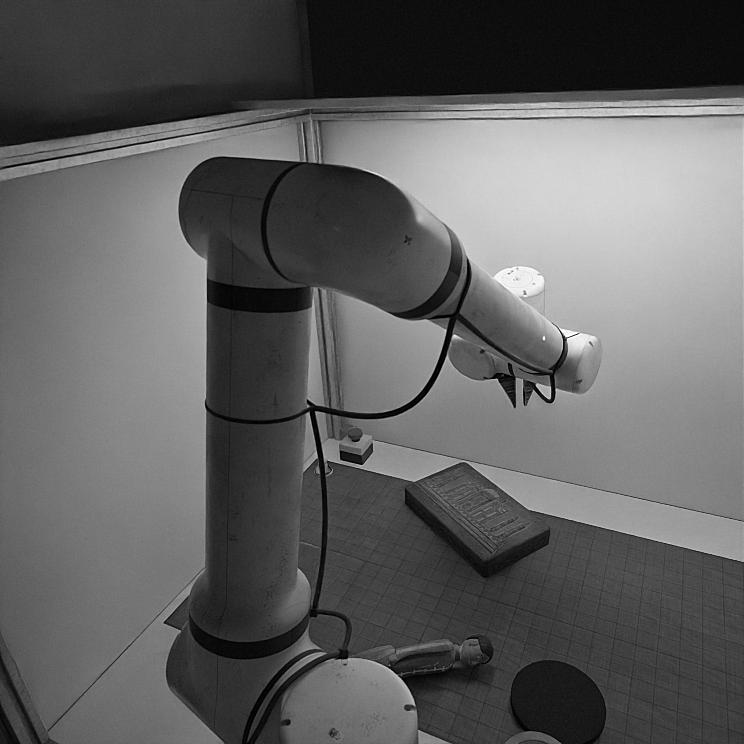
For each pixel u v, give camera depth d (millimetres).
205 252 665
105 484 1041
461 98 991
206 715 778
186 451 1216
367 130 1359
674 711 986
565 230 1268
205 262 1182
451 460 1633
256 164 616
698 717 976
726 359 1240
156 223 1055
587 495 1477
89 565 1037
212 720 771
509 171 1266
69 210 900
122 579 1111
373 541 1370
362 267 544
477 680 1053
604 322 1315
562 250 1288
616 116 1107
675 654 1079
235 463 687
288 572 761
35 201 850
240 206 595
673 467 1388
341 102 1081
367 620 1177
